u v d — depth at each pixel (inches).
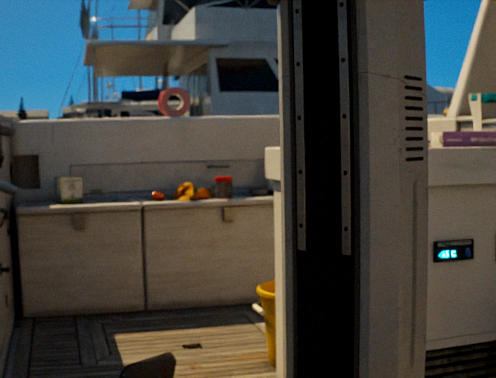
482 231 66.83
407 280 29.83
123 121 130.36
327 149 30.22
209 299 124.68
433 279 65.72
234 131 135.92
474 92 133.60
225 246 124.83
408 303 29.99
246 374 87.46
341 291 30.21
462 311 66.84
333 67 29.72
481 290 67.26
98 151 129.50
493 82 134.61
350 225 29.56
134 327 110.84
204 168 134.83
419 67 30.08
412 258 30.07
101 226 119.01
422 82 30.30
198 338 104.32
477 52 133.27
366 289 29.38
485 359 72.91
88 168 129.17
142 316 117.88
